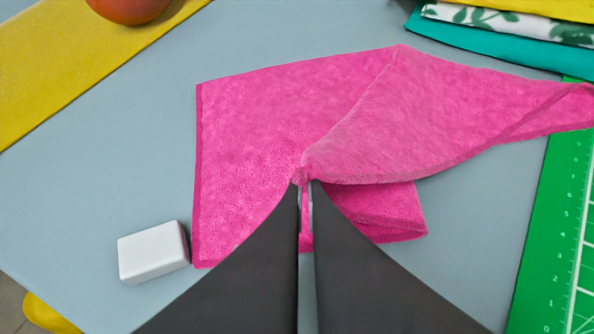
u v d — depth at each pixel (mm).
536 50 238
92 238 208
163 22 314
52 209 221
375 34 281
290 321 60
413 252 186
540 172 203
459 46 260
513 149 214
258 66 274
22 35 320
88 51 300
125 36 307
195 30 306
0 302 1134
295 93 234
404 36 277
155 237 189
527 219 190
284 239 86
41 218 219
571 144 209
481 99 228
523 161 209
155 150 239
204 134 238
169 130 247
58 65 294
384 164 166
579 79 234
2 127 261
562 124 214
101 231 210
